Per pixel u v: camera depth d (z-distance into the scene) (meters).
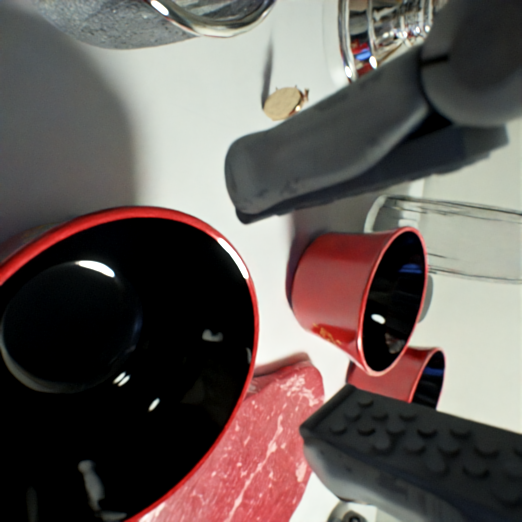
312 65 0.286
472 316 0.488
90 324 0.183
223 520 0.281
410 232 0.294
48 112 0.163
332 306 0.272
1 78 0.149
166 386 0.185
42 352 0.169
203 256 0.160
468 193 0.474
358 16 0.272
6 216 0.159
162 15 0.109
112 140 0.186
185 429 0.171
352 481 0.058
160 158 0.207
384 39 0.284
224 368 0.179
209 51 0.217
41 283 0.163
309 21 0.274
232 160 0.056
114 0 0.116
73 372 0.181
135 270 0.188
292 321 0.329
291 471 0.342
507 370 0.467
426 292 0.436
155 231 0.146
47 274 0.164
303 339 0.348
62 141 0.170
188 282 0.179
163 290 0.191
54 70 0.162
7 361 0.158
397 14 0.282
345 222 0.364
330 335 0.285
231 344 0.179
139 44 0.146
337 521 0.459
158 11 0.108
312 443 0.064
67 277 0.171
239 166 0.055
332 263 0.281
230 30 0.125
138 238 0.156
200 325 0.185
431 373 0.453
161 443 0.167
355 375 0.416
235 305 0.173
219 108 0.230
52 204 0.171
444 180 0.492
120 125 0.187
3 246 0.142
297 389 0.325
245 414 0.278
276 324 0.313
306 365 0.337
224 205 0.247
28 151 0.161
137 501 0.145
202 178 0.230
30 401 0.163
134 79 0.188
